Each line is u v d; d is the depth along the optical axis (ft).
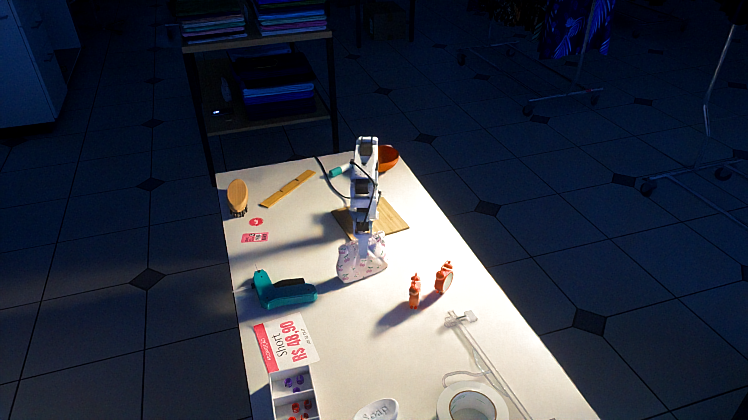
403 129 11.113
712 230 8.119
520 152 10.215
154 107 12.230
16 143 10.849
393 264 4.373
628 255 7.676
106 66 14.508
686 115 11.412
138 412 5.691
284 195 5.226
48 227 8.461
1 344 6.505
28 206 8.961
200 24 7.987
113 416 5.659
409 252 4.497
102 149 10.585
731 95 12.218
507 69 13.863
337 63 14.460
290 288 4.035
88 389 5.944
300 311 3.954
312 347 3.668
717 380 5.912
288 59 9.230
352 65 14.313
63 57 14.160
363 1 19.413
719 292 7.030
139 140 10.886
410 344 3.679
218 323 6.713
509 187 9.204
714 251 7.714
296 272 4.312
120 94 12.887
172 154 10.375
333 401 3.317
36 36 10.764
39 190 9.369
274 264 4.398
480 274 4.256
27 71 10.426
